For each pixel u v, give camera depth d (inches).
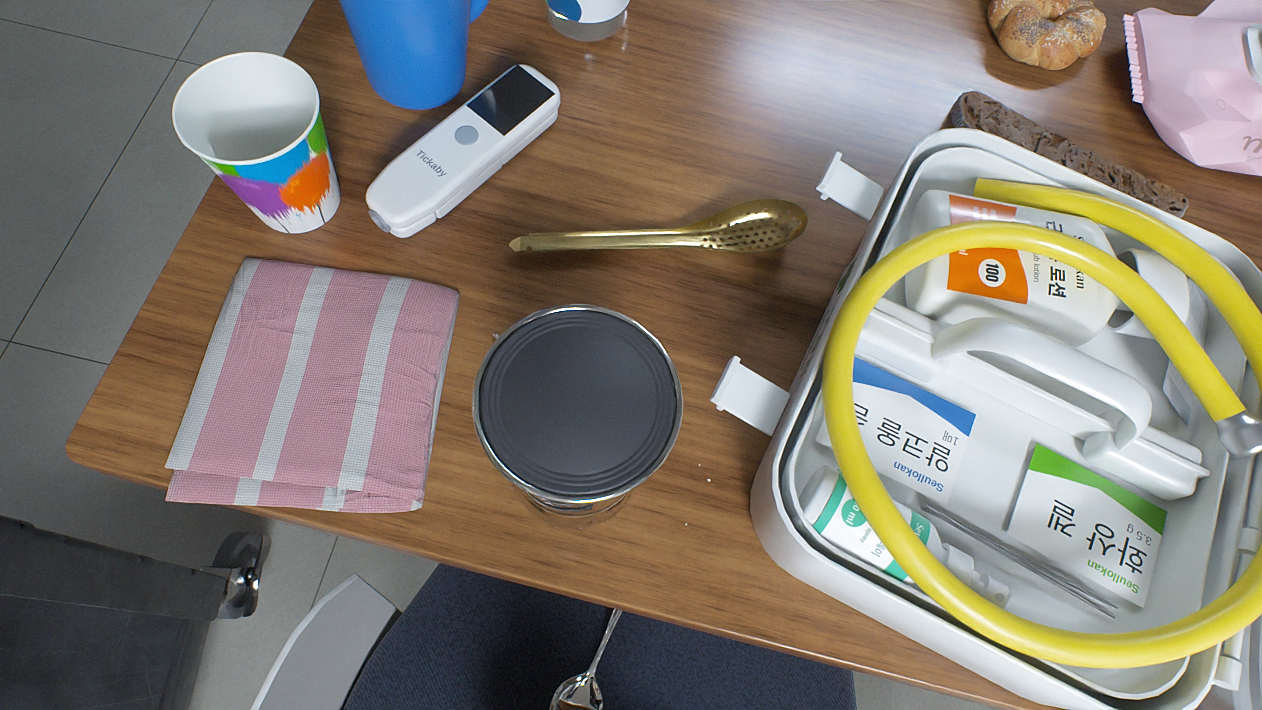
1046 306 17.15
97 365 47.42
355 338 18.20
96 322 48.46
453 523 17.26
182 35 57.57
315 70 21.70
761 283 20.33
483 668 24.83
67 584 26.04
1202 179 23.03
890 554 14.81
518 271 19.83
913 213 19.03
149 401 17.71
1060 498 16.88
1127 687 14.96
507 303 19.46
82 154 52.96
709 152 21.81
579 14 21.71
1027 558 16.48
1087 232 17.89
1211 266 17.09
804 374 17.80
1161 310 16.51
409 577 44.28
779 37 23.72
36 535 24.33
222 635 42.27
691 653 25.56
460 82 21.26
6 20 56.68
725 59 23.19
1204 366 16.18
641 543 17.46
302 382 17.89
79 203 51.52
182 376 18.00
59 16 57.24
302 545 44.44
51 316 48.36
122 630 35.08
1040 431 17.65
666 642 25.62
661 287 20.02
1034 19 23.42
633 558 17.31
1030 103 23.59
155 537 43.90
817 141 22.30
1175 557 16.28
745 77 22.99
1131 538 16.67
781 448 15.39
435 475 17.64
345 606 23.64
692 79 22.78
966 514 16.74
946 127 22.93
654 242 20.31
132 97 55.09
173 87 55.72
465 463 17.80
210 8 58.77
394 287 18.92
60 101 54.43
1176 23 23.47
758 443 18.62
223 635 42.28
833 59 23.57
